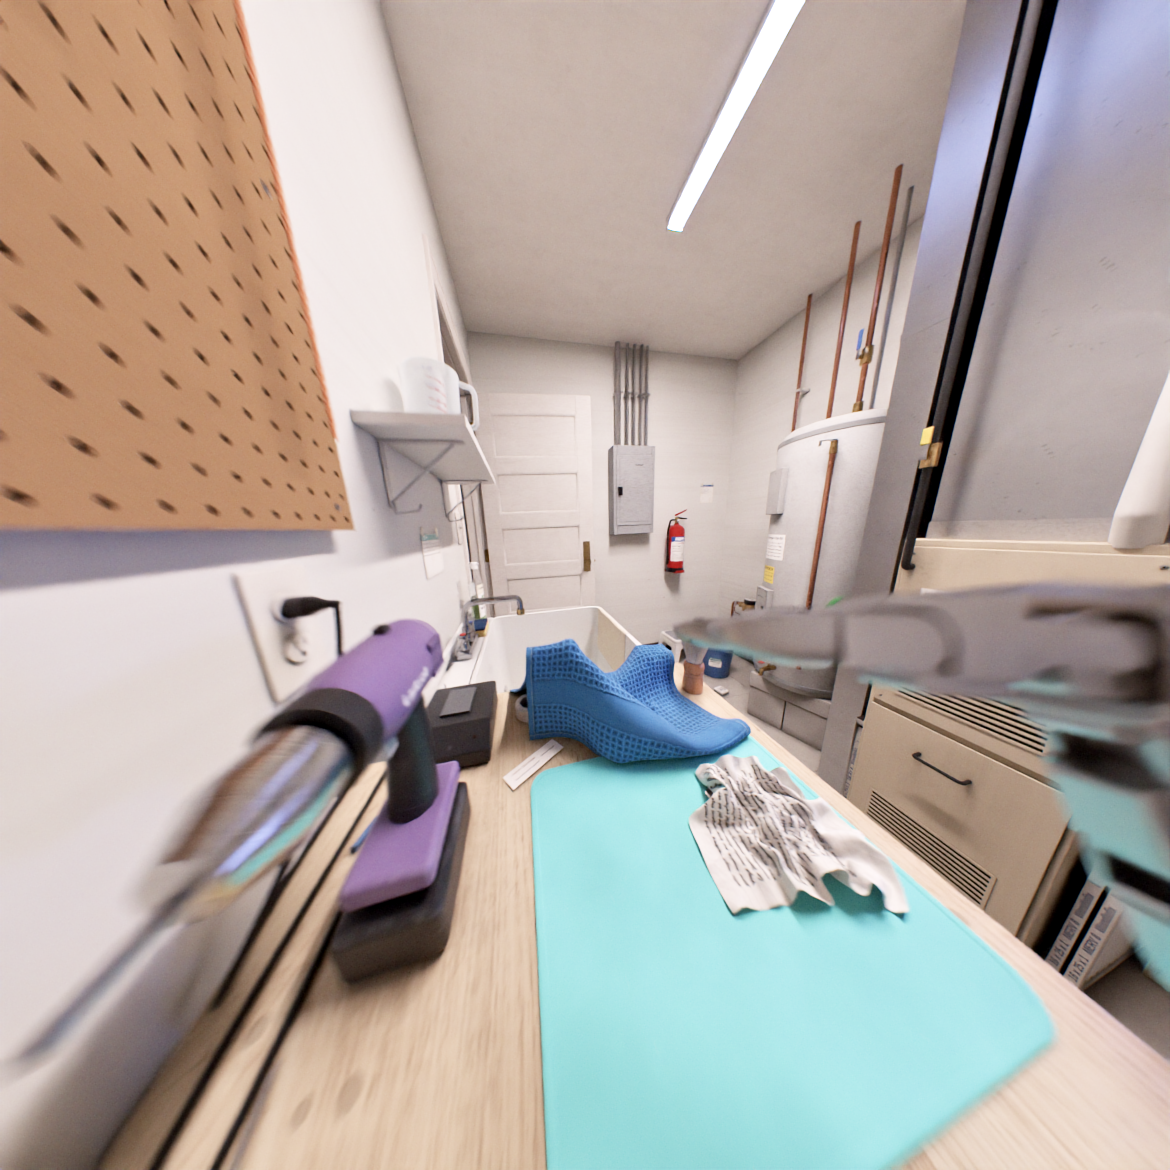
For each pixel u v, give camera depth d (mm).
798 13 710
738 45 753
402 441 476
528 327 1761
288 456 253
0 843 115
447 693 419
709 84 818
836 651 77
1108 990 688
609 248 1286
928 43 765
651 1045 151
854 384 1495
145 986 152
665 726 324
